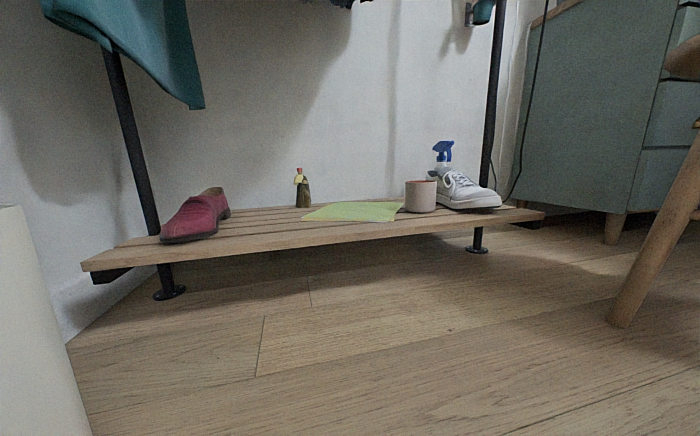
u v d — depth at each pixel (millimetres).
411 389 313
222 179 814
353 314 474
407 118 917
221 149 793
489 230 986
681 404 281
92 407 306
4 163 371
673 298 483
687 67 370
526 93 969
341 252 808
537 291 528
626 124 694
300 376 339
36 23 443
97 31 304
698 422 262
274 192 864
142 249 419
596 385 308
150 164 756
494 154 1046
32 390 191
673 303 467
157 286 622
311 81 809
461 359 356
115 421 288
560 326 417
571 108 823
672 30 599
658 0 615
